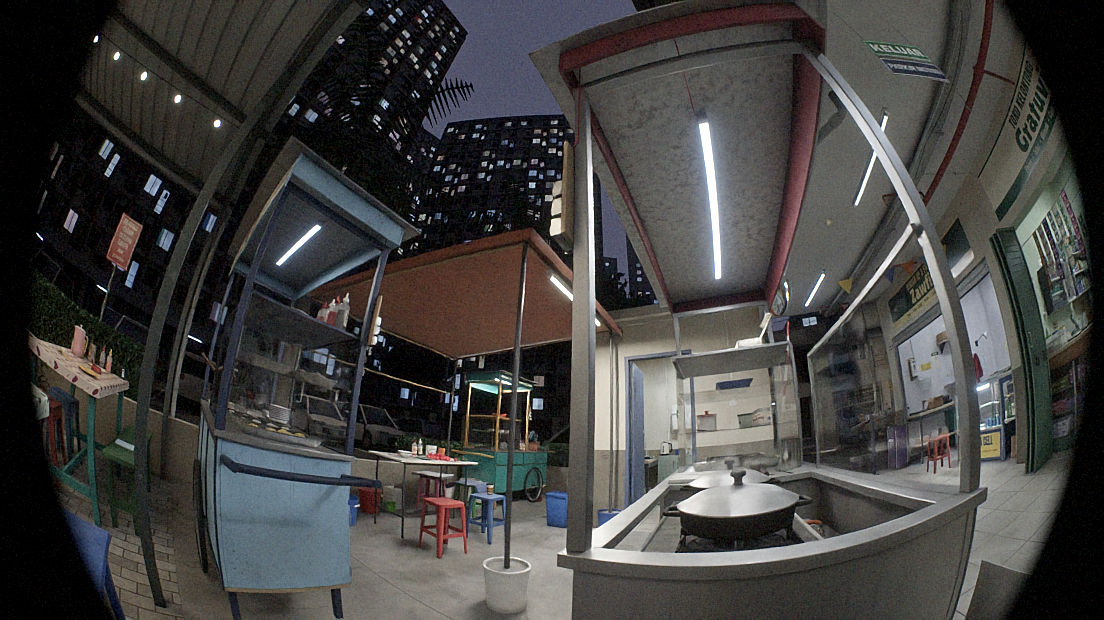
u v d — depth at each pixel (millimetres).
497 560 1668
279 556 718
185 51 602
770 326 1893
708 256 1751
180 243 651
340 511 1049
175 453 1263
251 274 871
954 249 1825
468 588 1634
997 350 2059
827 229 2801
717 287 2092
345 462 1143
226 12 599
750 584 284
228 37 754
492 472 4352
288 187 1023
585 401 487
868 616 168
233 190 1818
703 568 312
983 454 1135
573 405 493
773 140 964
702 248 1683
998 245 886
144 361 470
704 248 1681
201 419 1217
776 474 982
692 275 1964
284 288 2175
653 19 655
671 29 621
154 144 1043
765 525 411
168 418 1282
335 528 998
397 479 3722
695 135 1020
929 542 158
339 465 1112
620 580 362
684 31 598
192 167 1512
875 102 1321
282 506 815
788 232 1248
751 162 1087
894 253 390
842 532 593
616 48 679
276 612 677
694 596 310
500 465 4502
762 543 466
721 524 445
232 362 781
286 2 776
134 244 1110
